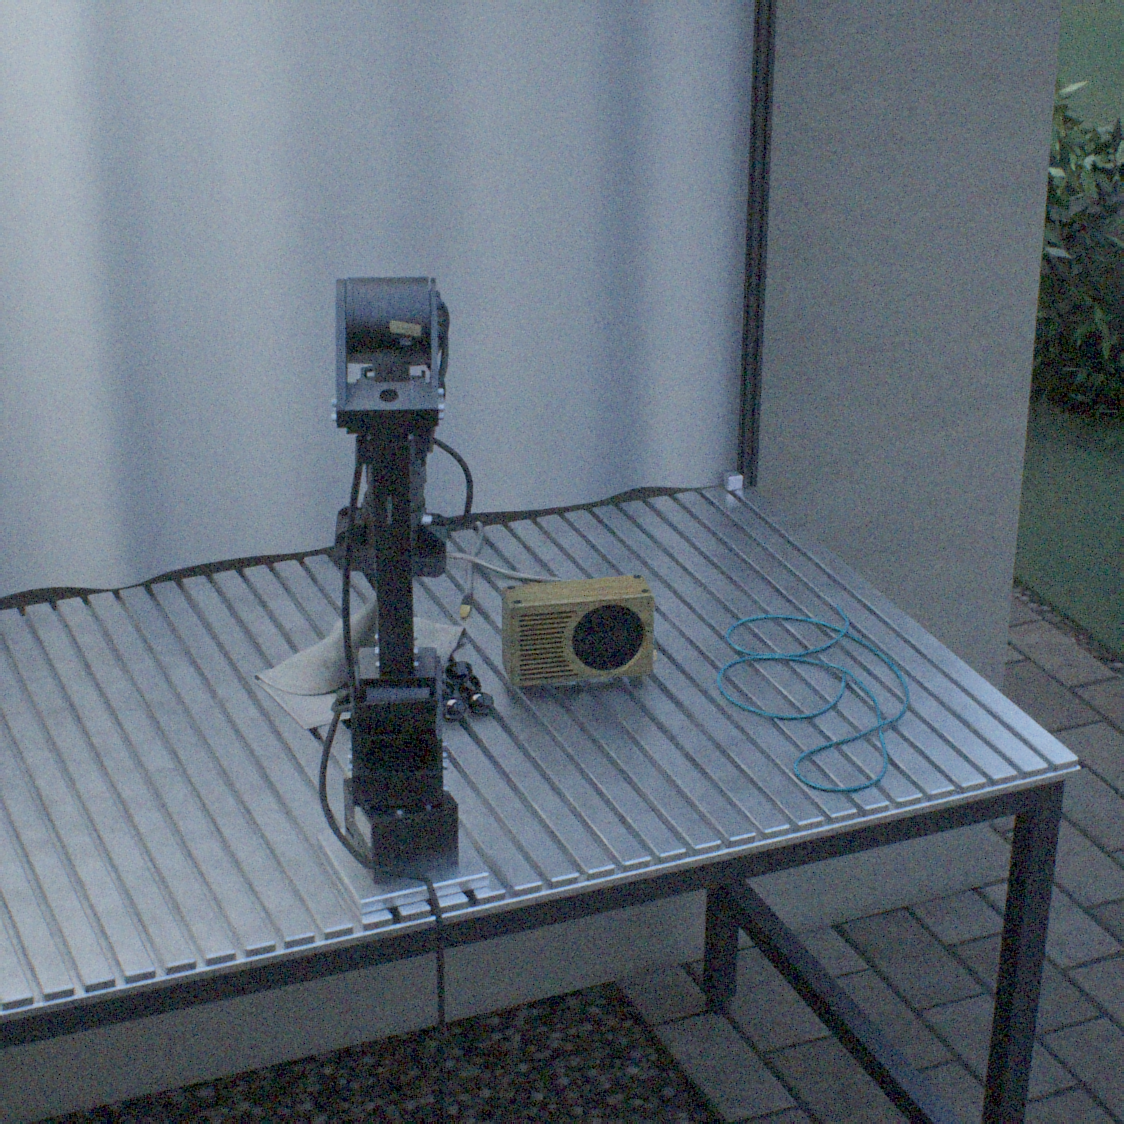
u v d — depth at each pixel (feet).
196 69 8.855
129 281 9.024
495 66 9.295
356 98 9.110
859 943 11.865
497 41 9.255
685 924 11.608
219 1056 10.820
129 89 8.754
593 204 9.646
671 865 7.856
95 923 7.506
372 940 7.509
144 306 9.107
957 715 8.666
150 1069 10.698
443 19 9.152
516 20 9.237
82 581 9.448
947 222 10.633
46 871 7.687
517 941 11.240
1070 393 17.271
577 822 7.991
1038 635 14.741
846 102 10.189
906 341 10.794
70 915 7.472
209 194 9.067
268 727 8.522
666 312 10.014
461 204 9.501
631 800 8.116
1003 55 10.409
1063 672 14.337
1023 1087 8.993
